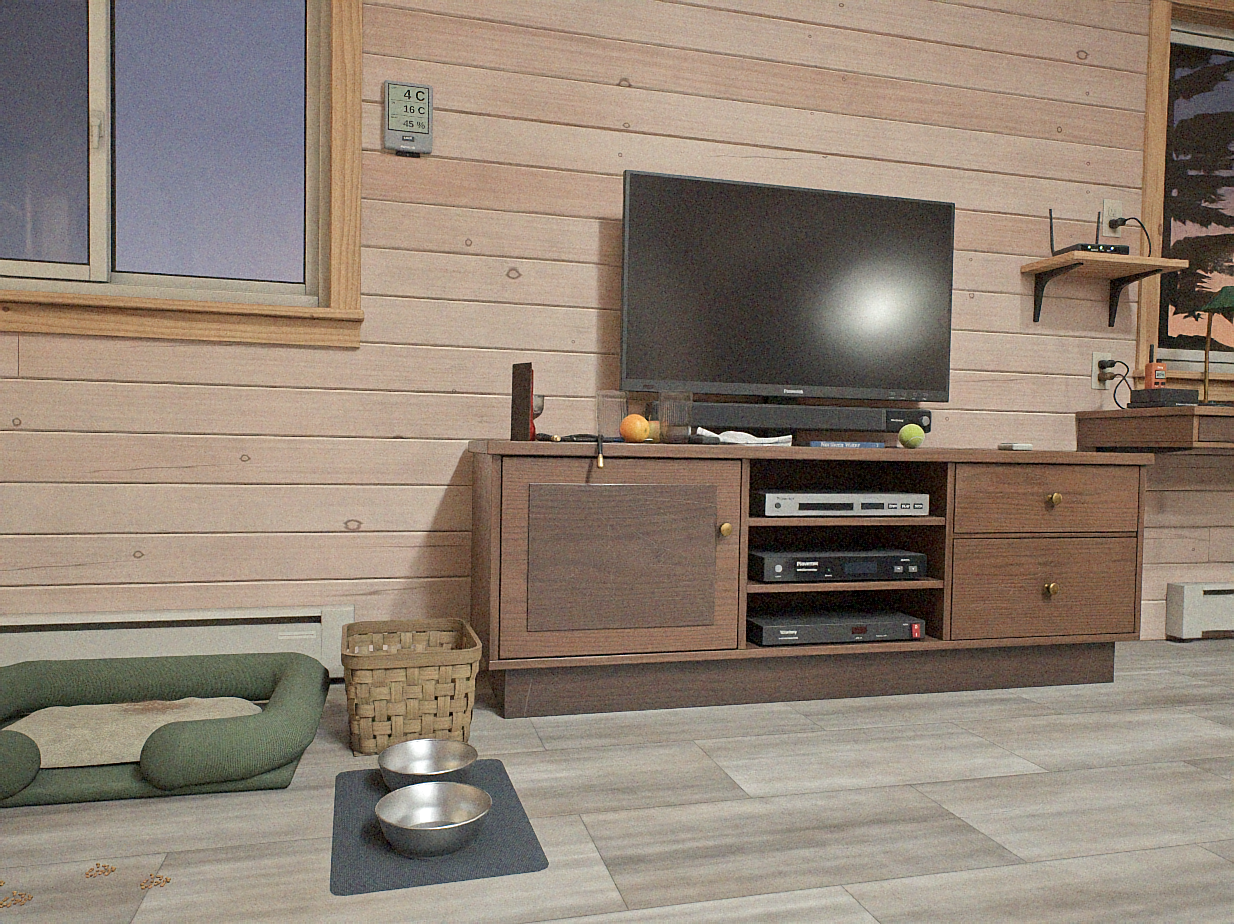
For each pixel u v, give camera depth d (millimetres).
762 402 2498
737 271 2324
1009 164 2676
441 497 2275
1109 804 1521
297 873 1223
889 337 2446
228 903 1142
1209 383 2880
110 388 2071
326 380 2193
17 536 2035
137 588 2100
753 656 2025
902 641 2141
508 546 1872
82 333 2041
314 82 2262
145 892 1167
